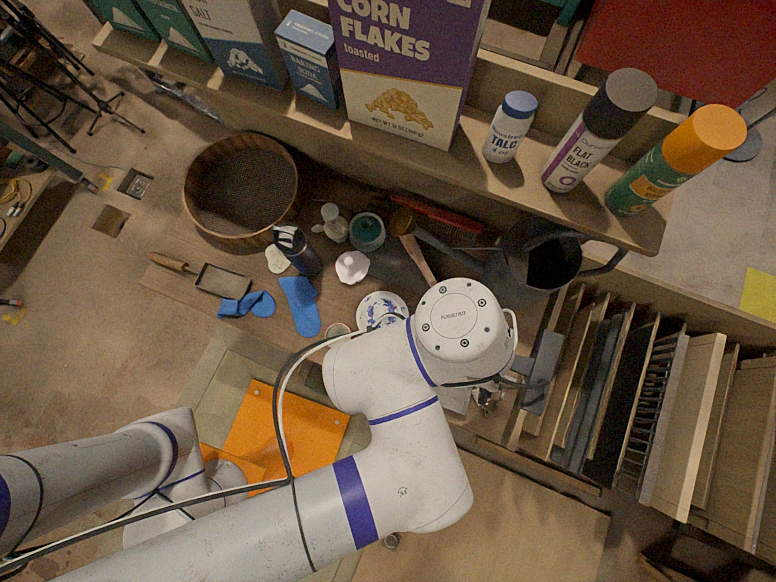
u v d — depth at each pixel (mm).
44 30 1889
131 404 1734
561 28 2039
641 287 1011
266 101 659
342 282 1034
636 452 1069
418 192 1026
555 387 1040
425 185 974
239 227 1076
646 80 429
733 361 1068
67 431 1708
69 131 2090
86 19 2278
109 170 2028
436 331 394
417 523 409
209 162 1099
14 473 467
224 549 359
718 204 1937
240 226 1077
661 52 1478
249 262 1051
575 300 1126
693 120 428
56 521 524
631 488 1083
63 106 1924
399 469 414
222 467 1075
